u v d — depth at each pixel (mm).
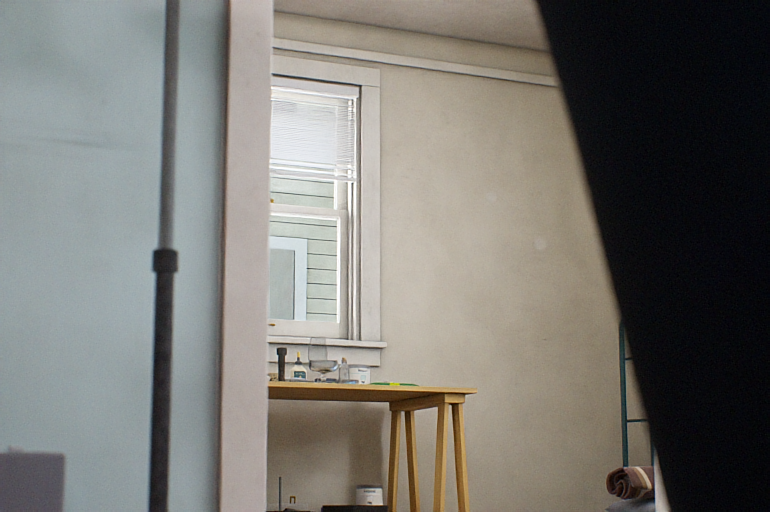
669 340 868
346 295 5648
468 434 5695
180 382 2245
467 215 5879
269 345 5392
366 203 5673
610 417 5992
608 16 892
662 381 878
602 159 909
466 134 5950
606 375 6022
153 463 2003
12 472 1853
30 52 2241
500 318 5855
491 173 5966
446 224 5830
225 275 2292
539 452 5817
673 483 885
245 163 2341
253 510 2238
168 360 2036
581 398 5949
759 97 843
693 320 852
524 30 5913
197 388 2255
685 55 863
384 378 5584
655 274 873
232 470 2236
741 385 833
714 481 847
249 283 2306
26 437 2129
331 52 5729
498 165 5988
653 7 873
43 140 2224
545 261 5999
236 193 2325
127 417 2199
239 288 2297
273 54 5640
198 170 2323
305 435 5401
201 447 2240
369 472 5484
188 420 2239
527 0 5556
